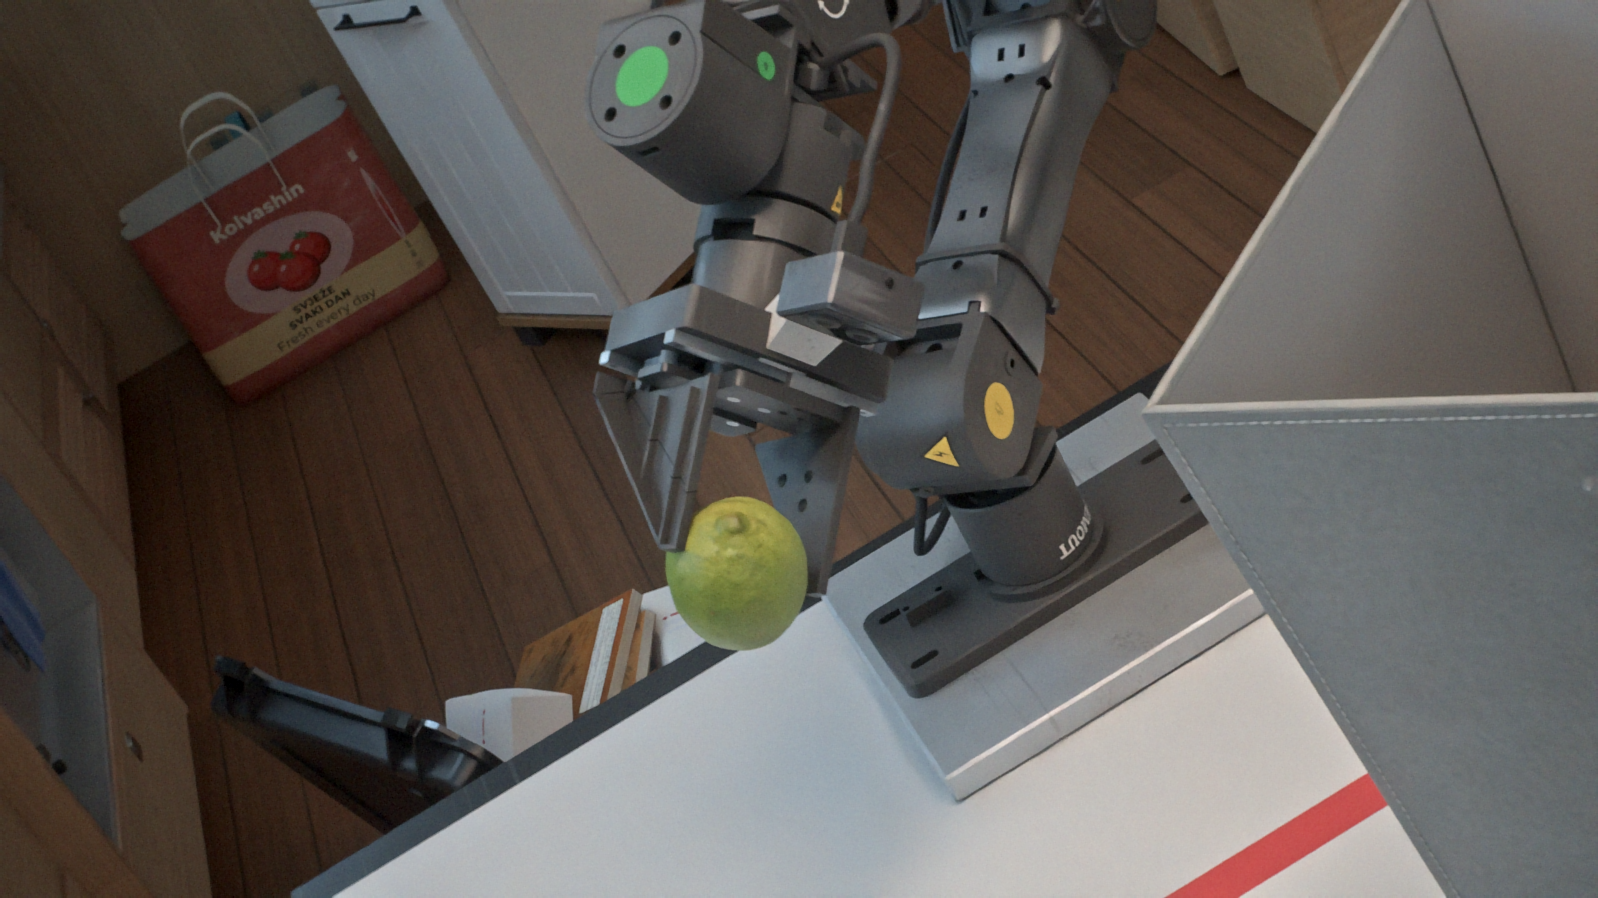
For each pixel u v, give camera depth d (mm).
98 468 3607
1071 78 1228
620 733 1306
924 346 1160
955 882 1109
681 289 983
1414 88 869
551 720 2463
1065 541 1193
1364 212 837
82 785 2638
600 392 1026
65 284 4110
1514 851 829
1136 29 1262
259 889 2867
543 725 2458
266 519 3620
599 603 3049
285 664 3257
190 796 2885
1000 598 1209
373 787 2270
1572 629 727
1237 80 3439
